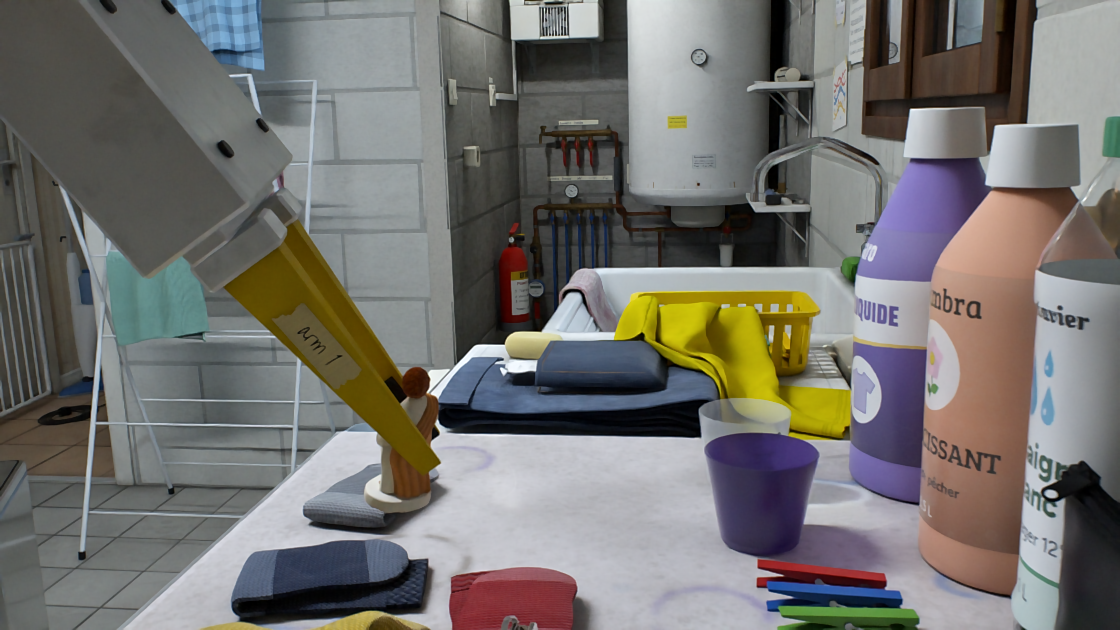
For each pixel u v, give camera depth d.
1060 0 0.922
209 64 0.367
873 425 0.689
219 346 3.116
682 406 0.888
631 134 3.651
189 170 0.295
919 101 1.498
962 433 0.546
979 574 0.552
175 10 0.364
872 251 0.682
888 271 0.663
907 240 0.657
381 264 2.988
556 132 3.999
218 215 0.300
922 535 0.591
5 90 0.282
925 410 0.582
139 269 0.302
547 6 3.706
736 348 1.046
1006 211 0.532
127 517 2.988
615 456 0.790
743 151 3.492
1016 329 0.517
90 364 4.424
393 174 2.927
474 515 0.680
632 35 3.557
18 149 4.174
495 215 3.622
